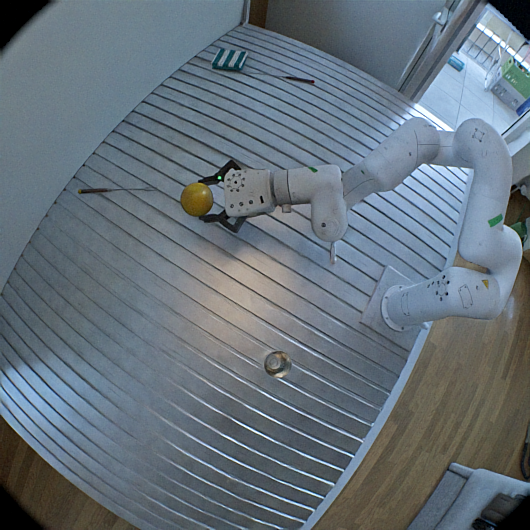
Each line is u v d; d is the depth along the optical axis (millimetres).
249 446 690
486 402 1466
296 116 917
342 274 807
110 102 745
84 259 741
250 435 687
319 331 778
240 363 728
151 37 689
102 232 764
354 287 811
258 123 894
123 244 763
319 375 752
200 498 626
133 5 525
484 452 1382
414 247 852
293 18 1553
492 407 1462
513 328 1606
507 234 453
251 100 916
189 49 895
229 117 890
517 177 1589
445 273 526
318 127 915
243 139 874
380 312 777
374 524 1230
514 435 1423
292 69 976
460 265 1654
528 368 1552
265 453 689
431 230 874
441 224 886
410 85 991
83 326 700
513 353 1564
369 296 807
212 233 796
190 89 907
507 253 453
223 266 779
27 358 652
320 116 928
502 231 450
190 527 596
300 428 703
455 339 1540
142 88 836
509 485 935
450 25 638
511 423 1444
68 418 633
